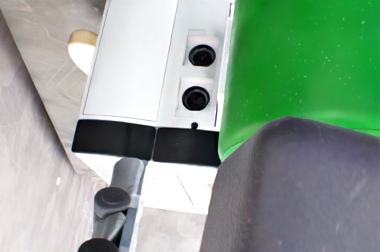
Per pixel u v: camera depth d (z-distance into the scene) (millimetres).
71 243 1174
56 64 509
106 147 218
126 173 185
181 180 245
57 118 680
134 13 239
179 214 1961
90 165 240
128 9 240
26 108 600
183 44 231
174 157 213
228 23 221
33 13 414
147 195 290
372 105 85
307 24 95
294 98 92
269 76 98
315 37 93
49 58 497
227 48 217
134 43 233
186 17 236
